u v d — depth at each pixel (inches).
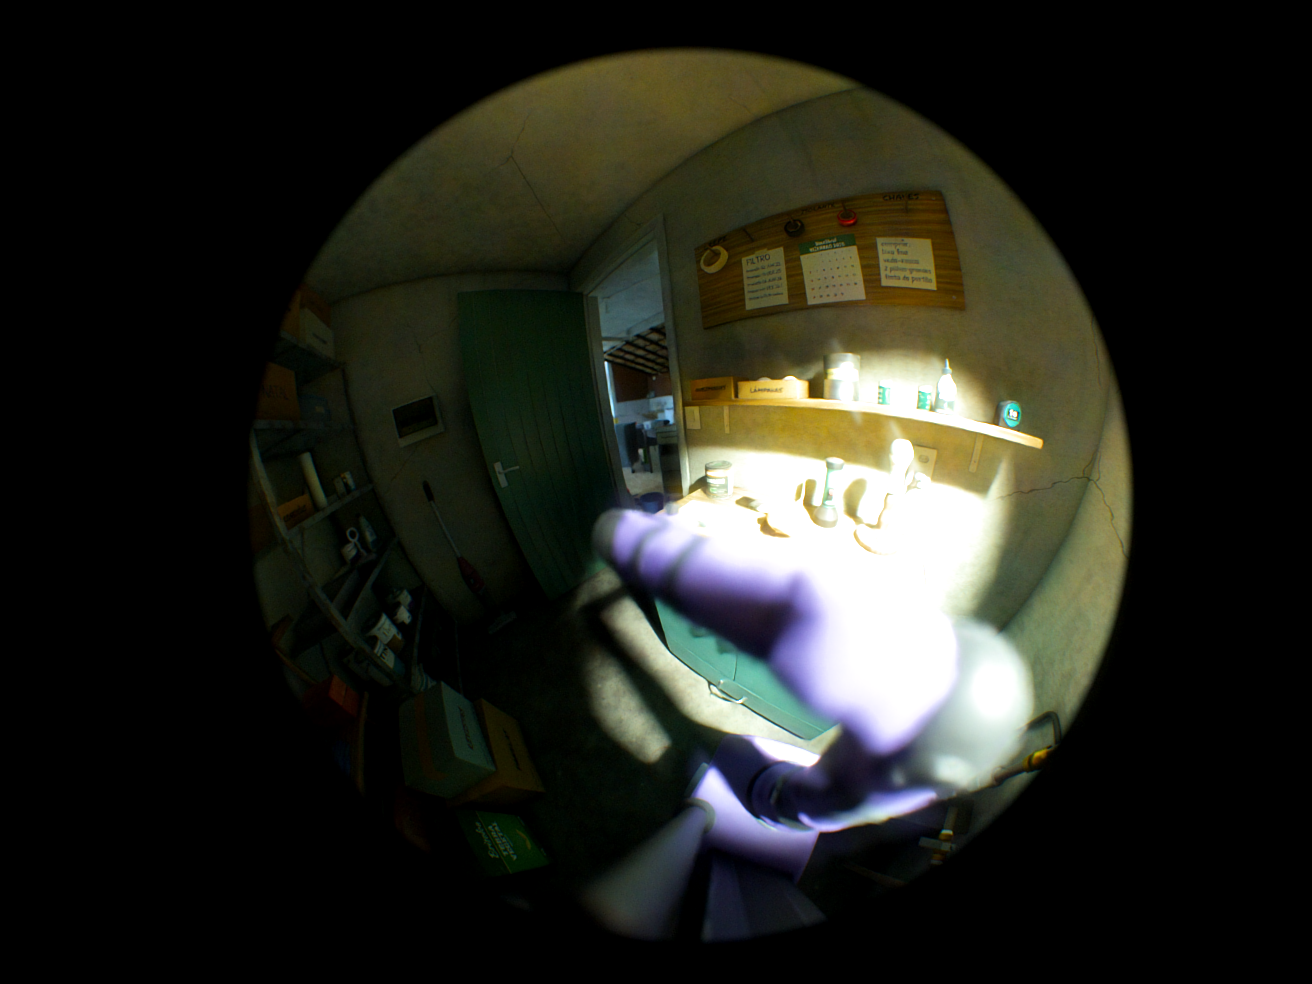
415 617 25.62
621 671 39.75
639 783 19.75
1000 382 8.74
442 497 39.04
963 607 16.42
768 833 5.99
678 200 20.42
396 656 15.25
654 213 23.87
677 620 31.76
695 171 15.85
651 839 2.72
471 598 46.87
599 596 60.22
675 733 28.01
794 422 27.35
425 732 9.05
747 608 4.26
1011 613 10.59
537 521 51.83
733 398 26.44
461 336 27.78
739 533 24.24
